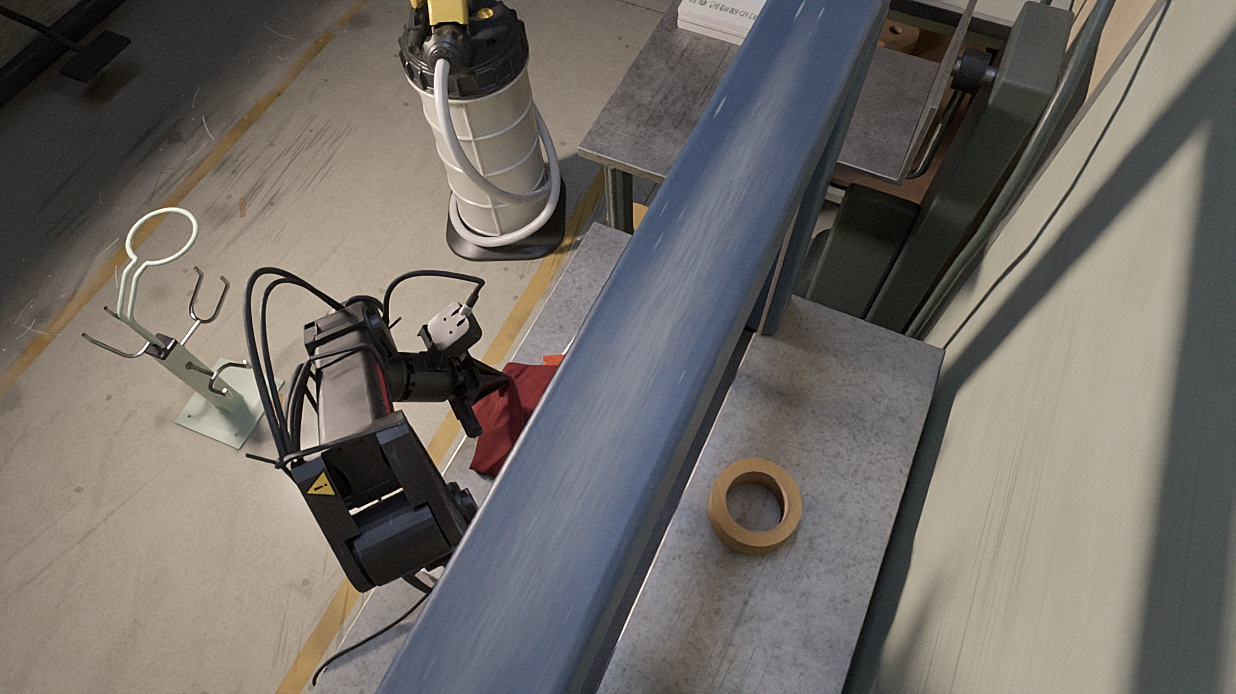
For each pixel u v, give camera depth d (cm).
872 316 150.9
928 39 217.3
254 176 219.8
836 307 164.0
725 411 99.8
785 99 48.7
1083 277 69.3
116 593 163.6
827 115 48.4
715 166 46.2
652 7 250.8
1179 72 65.7
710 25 125.3
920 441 111.4
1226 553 34.6
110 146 227.0
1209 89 57.7
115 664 156.6
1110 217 68.5
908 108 118.2
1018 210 108.2
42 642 159.1
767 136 47.2
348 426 54.7
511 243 201.7
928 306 111.7
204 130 229.2
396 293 199.0
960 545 73.6
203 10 256.1
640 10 250.2
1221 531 35.6
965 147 107.2
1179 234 52.9
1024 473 64.3
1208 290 45.9
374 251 205.8
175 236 210.0
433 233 208.2
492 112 161.9
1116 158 73.6
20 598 163.6
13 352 193.4
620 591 37.9
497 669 32.8
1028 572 55.4
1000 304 96.6
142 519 171.4
